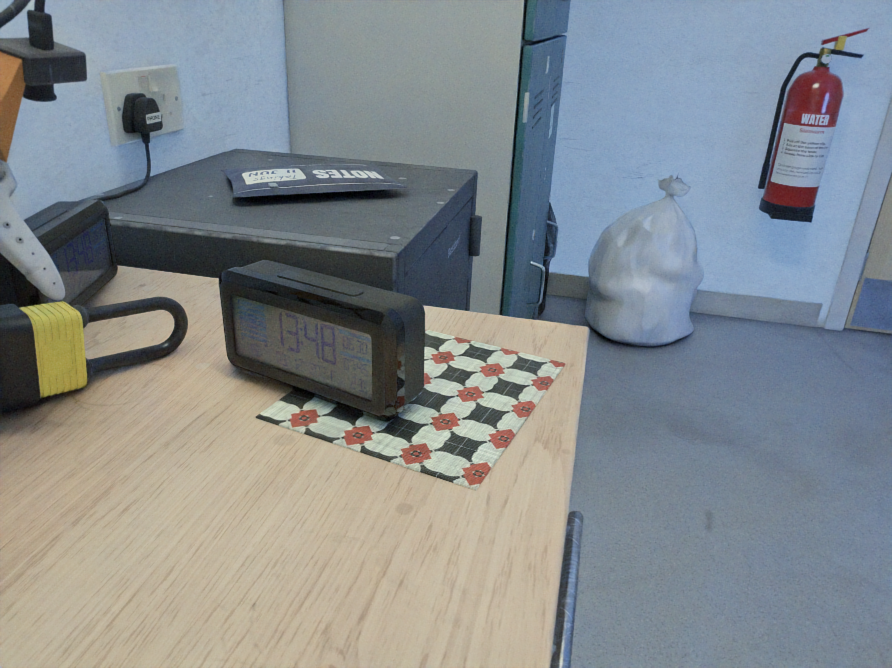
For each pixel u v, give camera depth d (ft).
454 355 1.774
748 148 7.525
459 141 4.080
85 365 1.519
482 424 1.484
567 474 1.342
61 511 1.188
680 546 4.638
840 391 6.701
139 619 0.989
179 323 1.706
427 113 4.058
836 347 7.616
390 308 1.379
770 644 3.936
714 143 7.584
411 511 1.225
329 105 4.174
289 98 4.214
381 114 4.123
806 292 7.990
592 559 4.493
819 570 4.487
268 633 0.976
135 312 1.608
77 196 2.651
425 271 2.616
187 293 2.084
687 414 6.193
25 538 1.126
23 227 1.241
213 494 1.245
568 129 7.878
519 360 1.764
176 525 1.168
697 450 5.681
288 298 1.459
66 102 2.536
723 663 3.807
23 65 1.173
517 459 1.380
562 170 8.076
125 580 1.054
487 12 3.766
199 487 1.261
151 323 1.883
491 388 1.627
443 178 3.197
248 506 1.219
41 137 2.446
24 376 1.417
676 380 6.767
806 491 5.242
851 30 6.882
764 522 4.896
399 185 2.850
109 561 1.088
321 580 1.070
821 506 5.086
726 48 7.195
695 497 5.121
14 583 1.039
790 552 4.629
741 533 4.781
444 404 1.552
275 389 1.590
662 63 7.388
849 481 5.380
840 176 7.427
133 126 2.807
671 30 7.245
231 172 2.919
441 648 0.965
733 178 7.682
